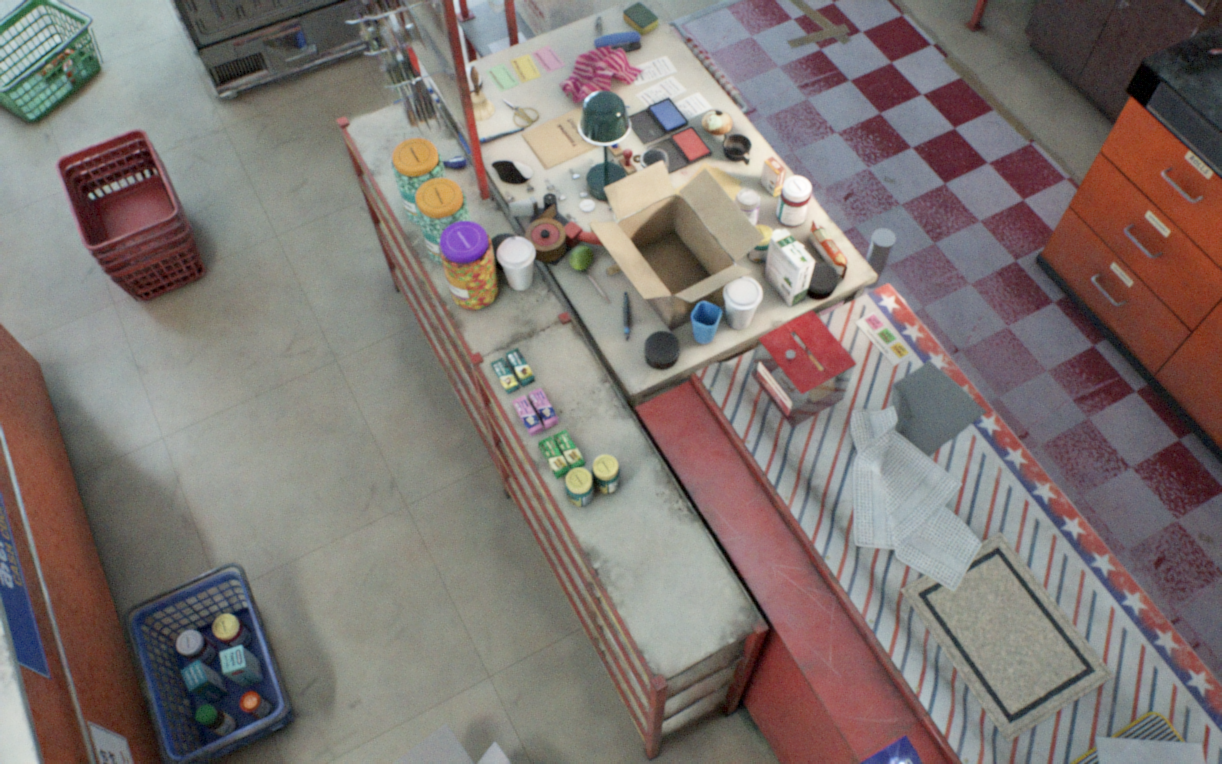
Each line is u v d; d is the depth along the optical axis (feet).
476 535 10.214
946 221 12.002
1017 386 10.898
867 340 8.227
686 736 9.216
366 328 11.455
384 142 9.304
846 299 8.907
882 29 13.595
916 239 11.883
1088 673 6.876
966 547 7.326
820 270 8.373
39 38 13.897
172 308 11.649
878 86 13.088
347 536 10.240
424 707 9.396
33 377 10.601
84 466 10.688
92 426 10.921
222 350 11.356
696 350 8.220
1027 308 11.380
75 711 7.481
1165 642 6.977
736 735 9.209
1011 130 12.673
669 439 7.835
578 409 7.907
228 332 11.471
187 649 9.277
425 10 7.828
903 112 12.859
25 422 9.680
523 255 8.123
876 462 7.563
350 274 11.825
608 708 9.354
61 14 14.123
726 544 7.408
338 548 10.179
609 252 7.909
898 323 8.299
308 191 12.450
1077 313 11.332
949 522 7.383
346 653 9.659
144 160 11.706
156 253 11.170
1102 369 10.975
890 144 12.604
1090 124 12.693
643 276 7.877
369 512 10.362
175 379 11.185
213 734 9.301
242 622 9.539
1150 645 6.970
